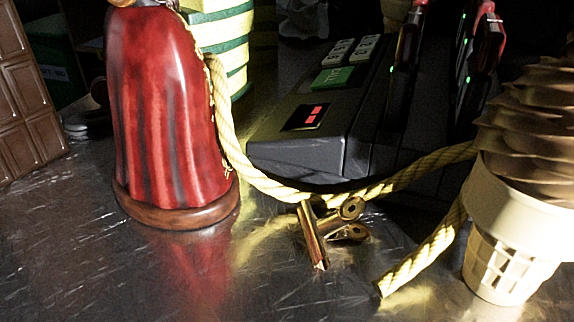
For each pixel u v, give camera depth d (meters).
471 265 0.209
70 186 0.286
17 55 0.262
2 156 0.275
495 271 0.191
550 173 0.142
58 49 1.773
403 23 0.223
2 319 0.197
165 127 0.219
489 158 0.167
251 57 0.479
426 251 0.208
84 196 0.277
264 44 0.468
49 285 0.214
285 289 0.213
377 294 0.211
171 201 0.241
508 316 0.201
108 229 0.250
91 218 0.258
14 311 0.201
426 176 0.244
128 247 0.238
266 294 0.211
